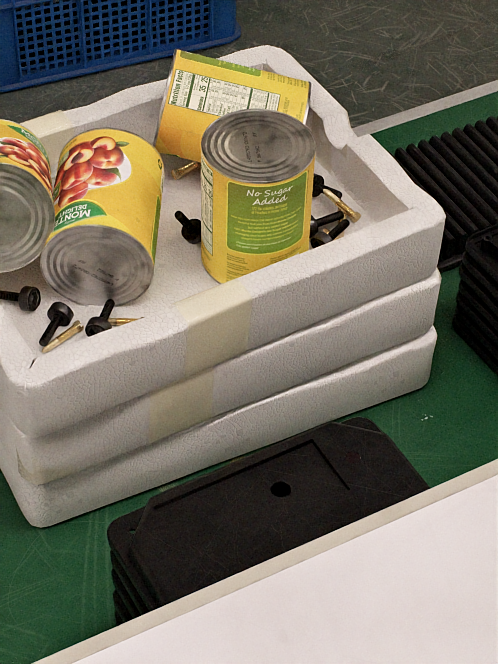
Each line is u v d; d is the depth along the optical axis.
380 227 1.050
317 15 2.798
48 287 1.056
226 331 1.009
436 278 1.097
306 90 1.095
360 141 1.112
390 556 0.629
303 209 1.022
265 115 1.032
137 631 0.601
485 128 1.341
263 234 1.017
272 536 0.901
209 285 1.061
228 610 0.610
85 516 1.079
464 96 1.419
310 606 0.612
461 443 1.132
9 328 0.976
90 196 1.011
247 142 1.011
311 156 1.003
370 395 1.141
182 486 0.925
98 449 1.027
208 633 0.602
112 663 0.592
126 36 2.669
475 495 0.652
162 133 1.085
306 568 0.624
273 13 2.799
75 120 1.124
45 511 1.054
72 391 0.966
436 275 1.100
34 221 1.001
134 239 0.998
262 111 1.034
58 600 1.030
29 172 0.986
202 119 1.078
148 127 1.159
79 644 0.596
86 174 1.028
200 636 0.601
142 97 1.143
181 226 1.102
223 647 0.598
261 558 0.890
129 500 1.089
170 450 1.071
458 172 1.308
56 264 1.018
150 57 2.672
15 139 1.037
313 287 1.028
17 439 0.997
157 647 0.597
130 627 0.602
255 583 0.619
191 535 0.905
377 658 0.596
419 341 1.130
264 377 1.066
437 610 0.612
